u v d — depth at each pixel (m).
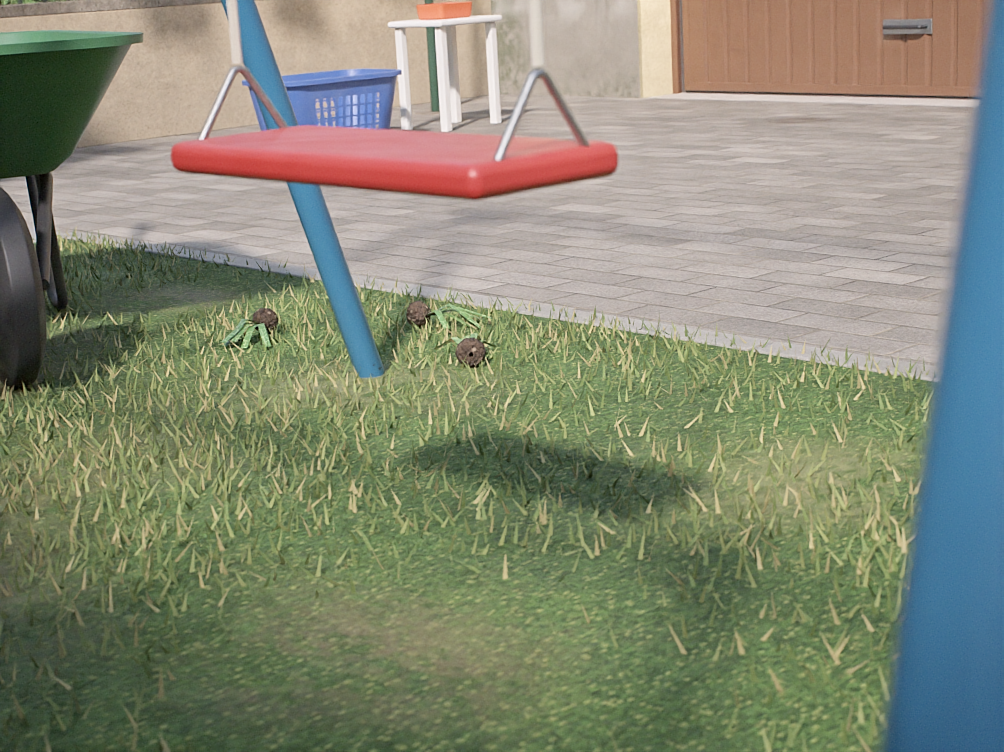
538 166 1.314
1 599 1.844
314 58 7.690
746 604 1.710
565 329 3.024
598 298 3.280
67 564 1.944
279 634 1.702
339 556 1.905
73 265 4.023
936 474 0.450
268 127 2.527
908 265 3.432
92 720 1.528
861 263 3.482
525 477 2.154
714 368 2.680
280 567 1.894
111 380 2.802
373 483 2.183
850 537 1.885
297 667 1.618
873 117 6.338
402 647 1.651
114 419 2.576
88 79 2.820
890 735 0.452
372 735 1.466
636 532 1.941
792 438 2.276
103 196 5.301
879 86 7.085
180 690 1.581
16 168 2.956
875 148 5.391
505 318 3.146
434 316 3.200
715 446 2.259
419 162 1.319
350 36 7.813
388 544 1.949
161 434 2.478
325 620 1.732
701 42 7.750
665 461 2.202
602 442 2.308
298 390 2.693
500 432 2.386
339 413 2.506
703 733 1.434
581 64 8.009
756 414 2.403
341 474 2.230
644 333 2.951
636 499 2.059
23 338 2.673
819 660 1.510
